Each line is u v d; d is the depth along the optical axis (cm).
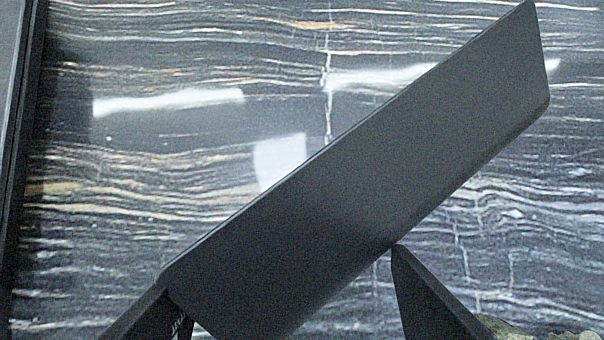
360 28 23.8
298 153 20.7
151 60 22.1
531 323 18.5
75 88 21.2
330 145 9.0
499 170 21.1
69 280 17.9
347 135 9.1
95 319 17.4
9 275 17.4
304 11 23.9
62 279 17.9
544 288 19.1
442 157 10.9
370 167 9.7
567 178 21.2
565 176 21.2
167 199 19.5
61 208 19.0
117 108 21.0
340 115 21.6
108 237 18.7
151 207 19.3
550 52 24.0
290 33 23.3
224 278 8.6
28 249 18.3
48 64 21.6
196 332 17.5
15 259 17.9
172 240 18.8
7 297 17.1
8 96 17.0
